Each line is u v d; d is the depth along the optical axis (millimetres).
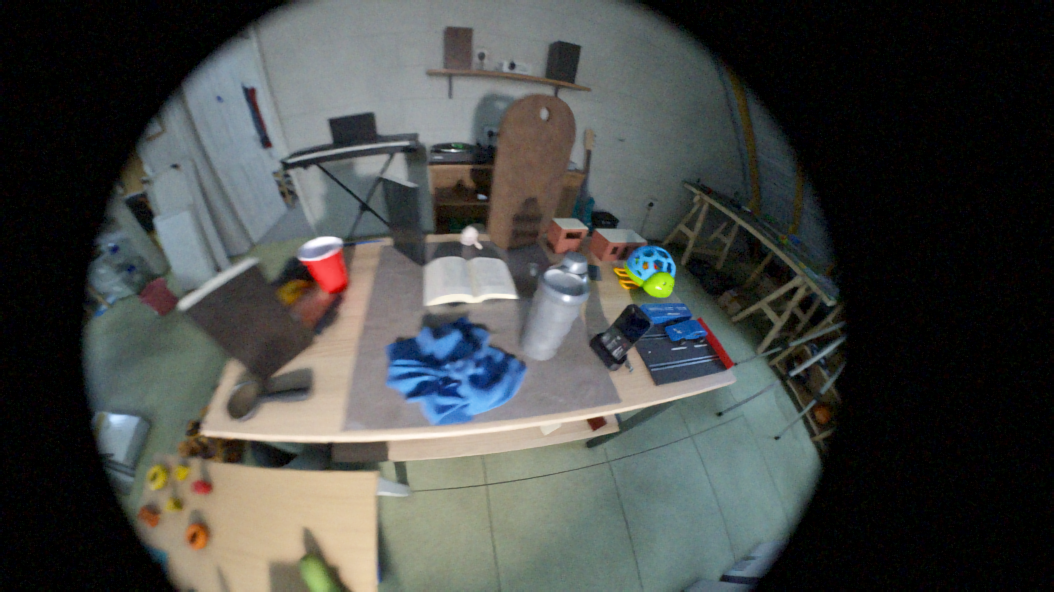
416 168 1722
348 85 1158
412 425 361
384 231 2142
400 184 466
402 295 544
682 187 1875
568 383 414
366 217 2002
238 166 1694
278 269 1828
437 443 771
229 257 2006
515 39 1020
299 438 338
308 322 487
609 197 2015
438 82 1235
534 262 645
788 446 898
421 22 905
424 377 390
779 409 1072
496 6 844
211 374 1163
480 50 1064
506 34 994
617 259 682
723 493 816
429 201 1965
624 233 664
